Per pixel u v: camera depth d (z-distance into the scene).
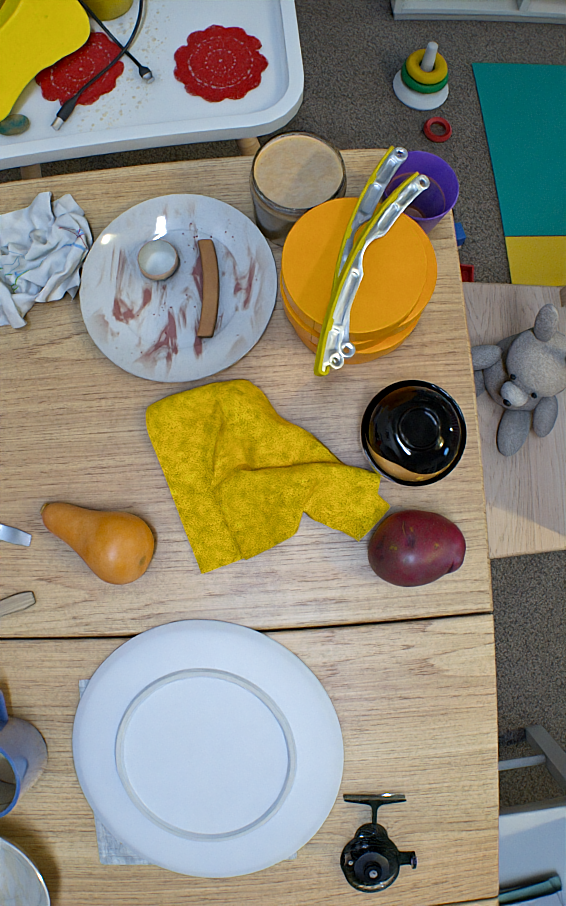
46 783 0.682
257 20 0.765
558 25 1.563
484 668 0.685
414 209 0.738
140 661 0.683
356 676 0.688
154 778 0.668
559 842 0.928
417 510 0.664
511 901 0.882
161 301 0.731
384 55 1.559
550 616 1.404
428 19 1.568
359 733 0.681
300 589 0.700
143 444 0.721
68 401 0.728
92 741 0.674
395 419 0.621
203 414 0.703
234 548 0.702
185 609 0.700
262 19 0.765
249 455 0.697
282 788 0.664
